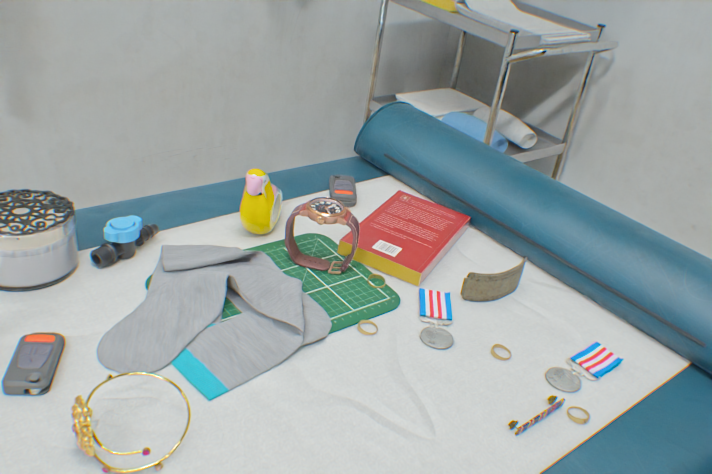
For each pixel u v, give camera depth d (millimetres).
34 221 748
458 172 979
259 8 1903
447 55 2431
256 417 605
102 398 599
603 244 839
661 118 1875
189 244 825
